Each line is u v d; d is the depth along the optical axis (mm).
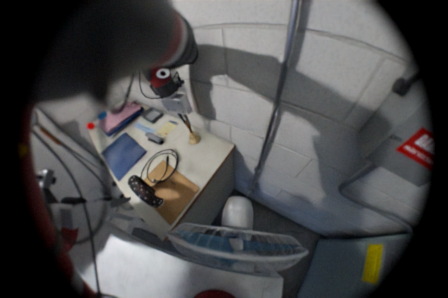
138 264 350
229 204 379
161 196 547
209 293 293
